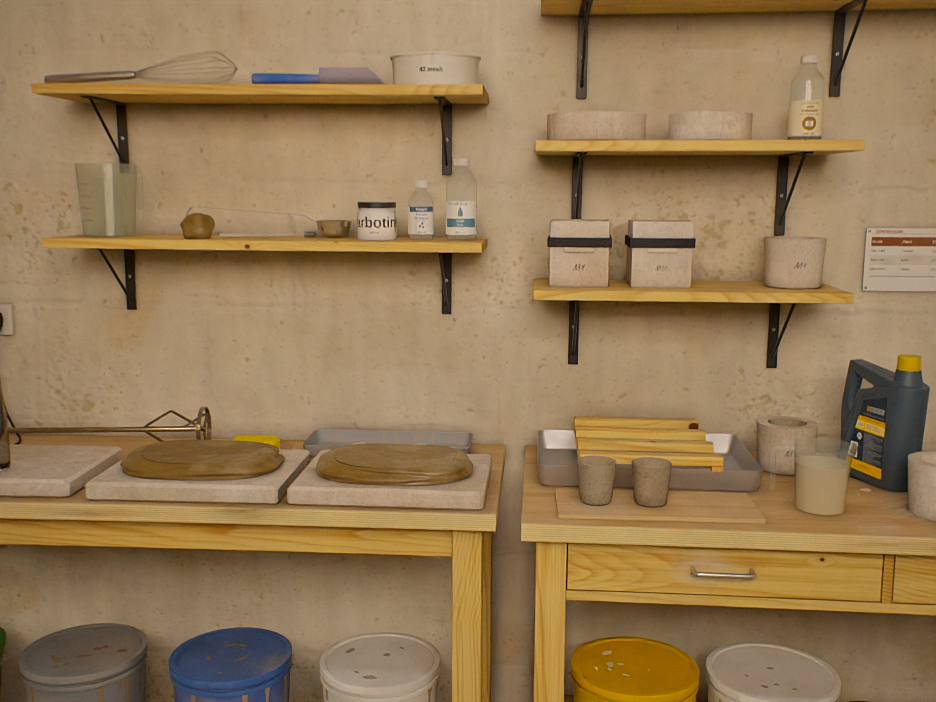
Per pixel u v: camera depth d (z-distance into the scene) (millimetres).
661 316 2441
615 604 2566
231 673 2249
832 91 2321
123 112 2453
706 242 2405
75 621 2687
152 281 2522
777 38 2320
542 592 1975
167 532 2078
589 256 2236
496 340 2480
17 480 2073
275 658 2319
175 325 2537
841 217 2372
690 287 2250
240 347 2531
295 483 2043
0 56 2462
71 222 2513
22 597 2686
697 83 2348
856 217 2370
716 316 2430
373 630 2626
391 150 2425
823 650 2543
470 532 2019
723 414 2468
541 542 1959
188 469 2069
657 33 2338
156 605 2660
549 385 2488
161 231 2501
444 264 2452
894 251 2369
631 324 2449
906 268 2374
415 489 2007
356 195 2448
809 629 2537
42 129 2481
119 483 2047
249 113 2439
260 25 2404
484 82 2384
